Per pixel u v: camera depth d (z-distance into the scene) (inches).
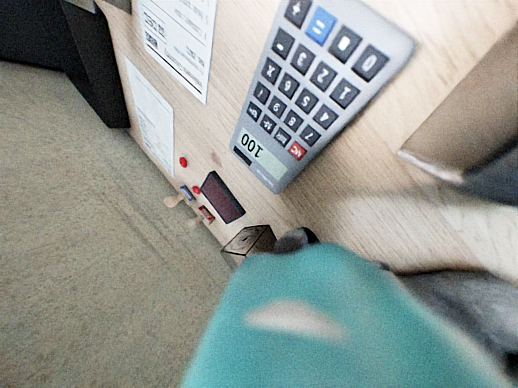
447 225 3.96
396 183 4.17
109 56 9.48
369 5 2.97
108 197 12.21
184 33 5.74
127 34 7.88
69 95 14.27
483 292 3.36
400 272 5.43
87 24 7.94
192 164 10.86
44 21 10.06
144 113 11.24
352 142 4.30
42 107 12.48
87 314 8.81
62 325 8.14
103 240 10.78
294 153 4.85
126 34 7.93
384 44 2.84
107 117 12.42
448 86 2.90
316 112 3.96
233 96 5.91
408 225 4.51
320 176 5.41
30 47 12.52
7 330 7.19
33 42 12.43
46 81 13.64
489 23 2.39
